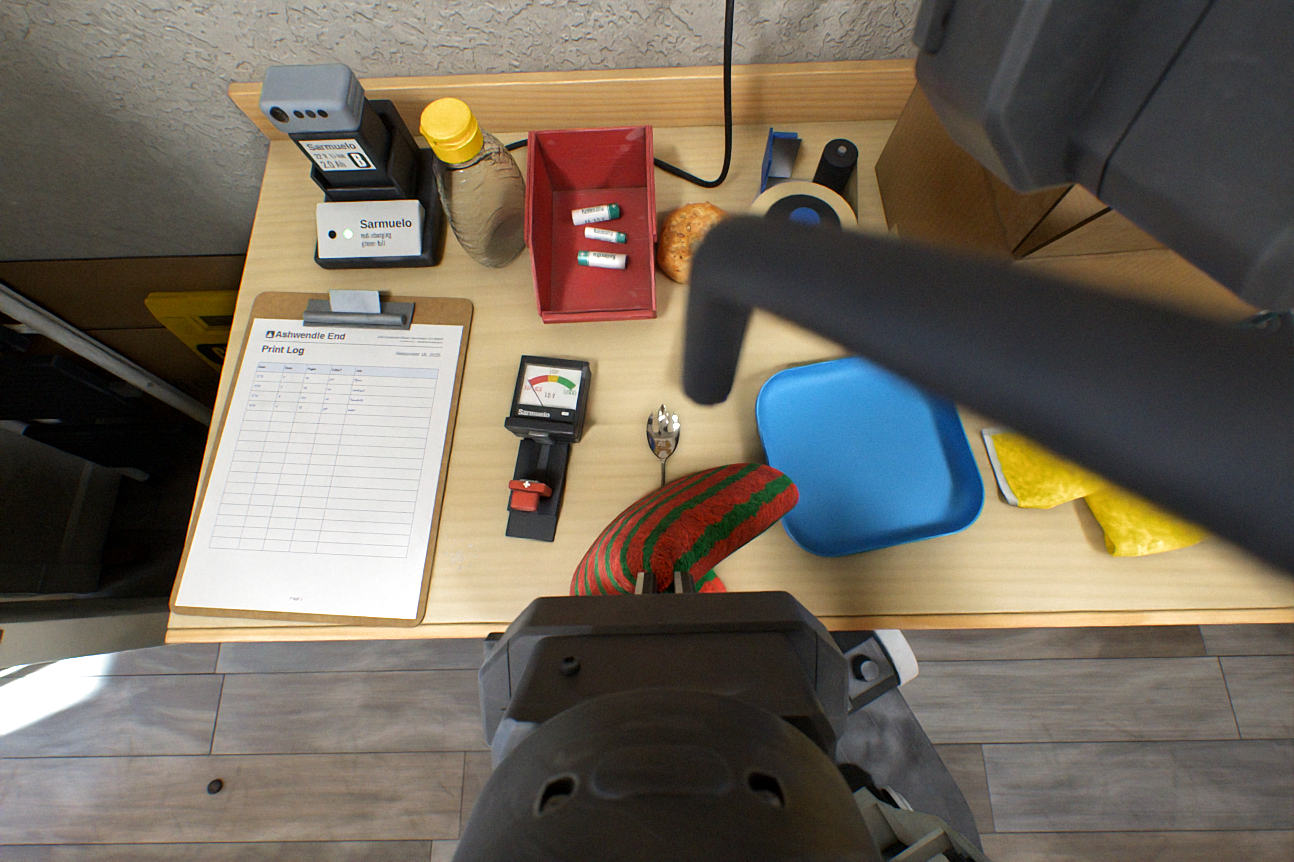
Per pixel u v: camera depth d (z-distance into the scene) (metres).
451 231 0.550
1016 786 1.186
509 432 0.491
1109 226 0.304
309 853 1.183
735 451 0.481
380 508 0.471
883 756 1.058
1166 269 0.380
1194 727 1.209
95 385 0.924
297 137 0.451
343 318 0.511
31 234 0.756
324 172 0.490
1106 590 0.443
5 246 0.781
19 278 0.847
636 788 0.079
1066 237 0.317
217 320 0.976
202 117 0.572
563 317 0.476
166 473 1.423
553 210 0.549
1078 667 1.247
